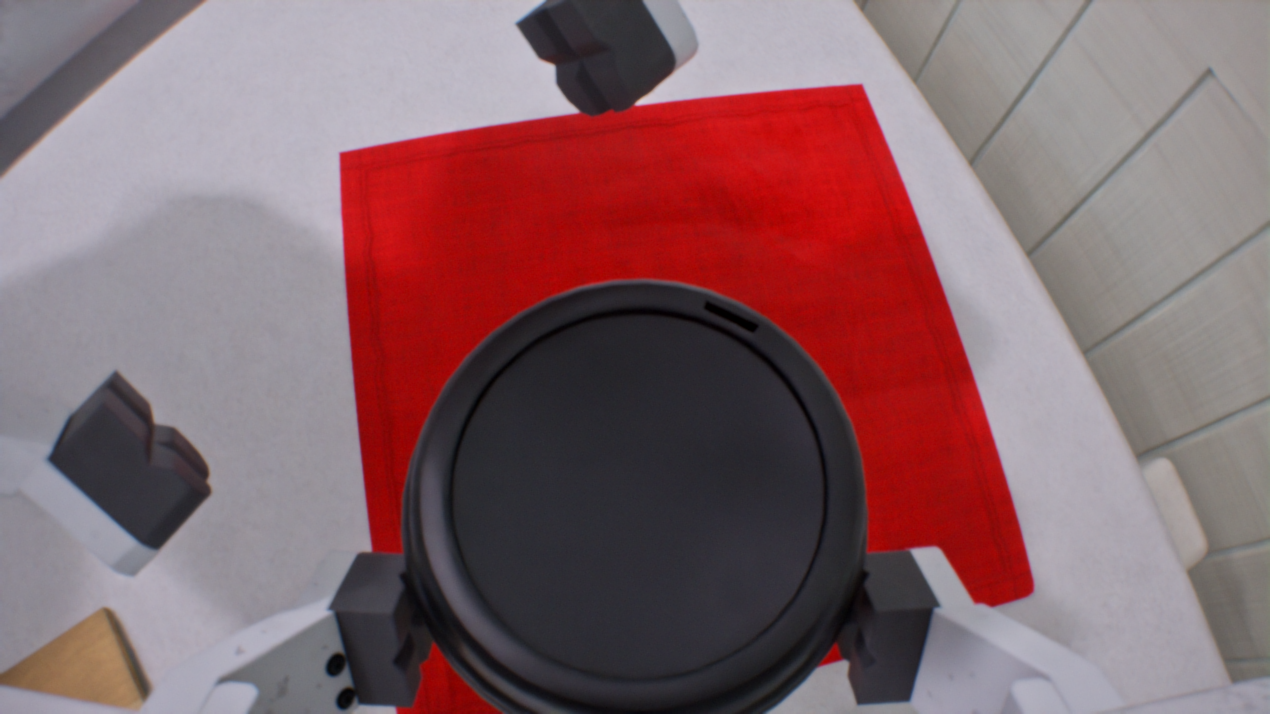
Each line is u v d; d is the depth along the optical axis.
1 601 0.217
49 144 0.283
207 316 0.261
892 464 0.259
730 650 0.089
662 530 0.095
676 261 0.280
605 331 0.105
